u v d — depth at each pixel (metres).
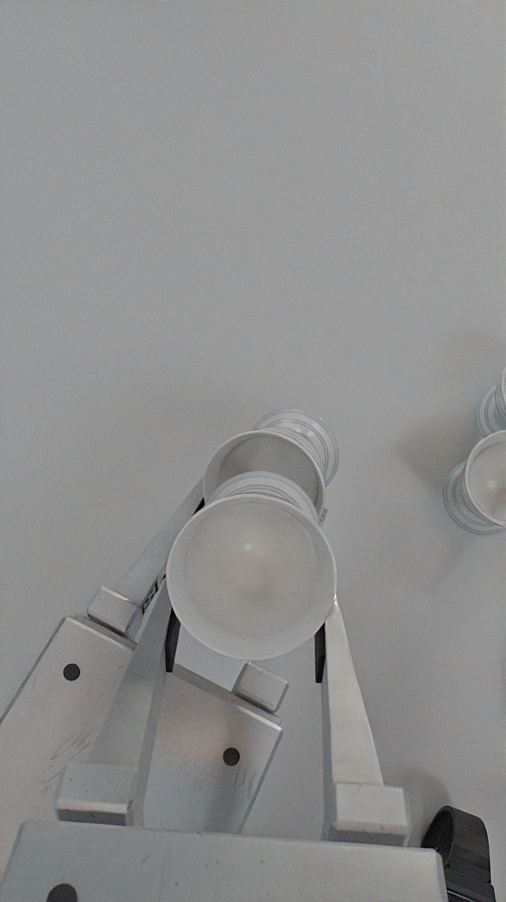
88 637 0.275
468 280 0.463
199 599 0.235
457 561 0.430
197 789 0.256
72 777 0.176
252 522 0.256
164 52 0.504
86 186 0.486
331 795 0.176
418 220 0.472
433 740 0.411
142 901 0.150
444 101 0.488
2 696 0.425
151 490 0.445
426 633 0.422
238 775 0.260
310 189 0.480
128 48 0.506
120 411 0.455
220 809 0.254
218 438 0.450
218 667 0.423
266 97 0.494
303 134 0.488
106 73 0.503
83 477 0.448
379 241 0.471
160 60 0.503
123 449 0.451
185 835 0.161
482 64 0.493
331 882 0.154
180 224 0.478
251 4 0.509
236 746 0.264
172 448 0.449
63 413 0.456
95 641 0.275
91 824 0.163
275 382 0.455
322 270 0.468
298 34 0.503
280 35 0.503
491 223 0.470
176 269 0.472
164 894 0.151
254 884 0.153
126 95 0.499
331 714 0.198
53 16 0.513
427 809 0.404
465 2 0.502
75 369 0.462
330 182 0.480
